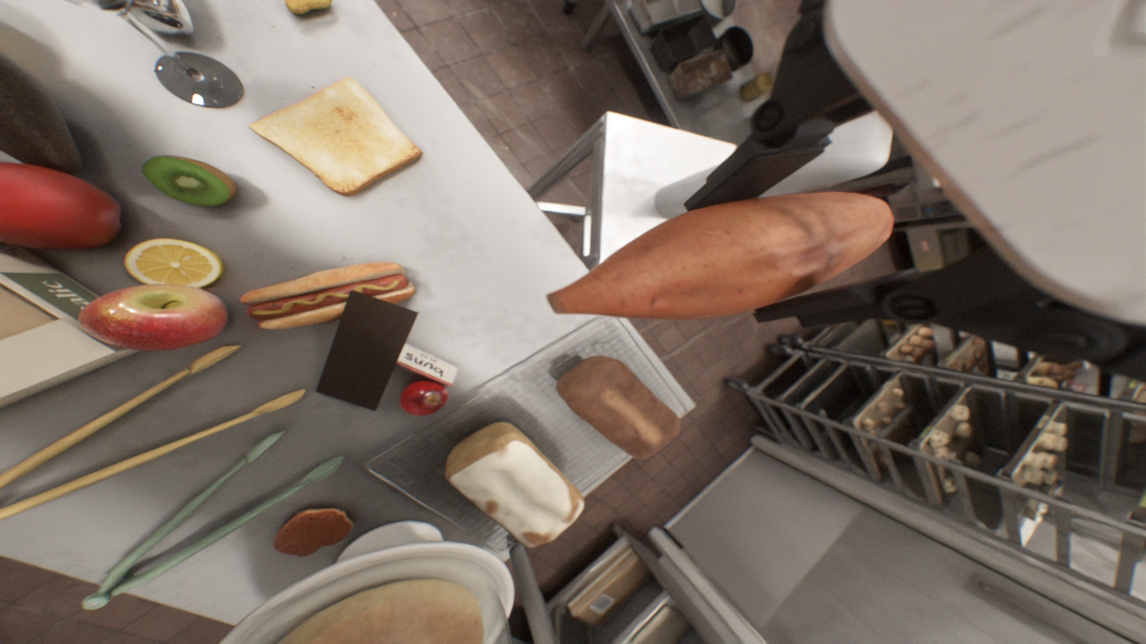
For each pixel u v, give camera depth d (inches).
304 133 12.05
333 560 15.46
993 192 2.00
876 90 2.30
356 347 13.04
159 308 10.23
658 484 73.69
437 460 16.67
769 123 3.57
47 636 37.48
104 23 10.15
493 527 18.62
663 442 17.83
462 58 44.49
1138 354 2.22
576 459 20.17
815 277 4.32
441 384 14.81
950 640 44.94
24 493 11.12
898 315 3.20
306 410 14.01
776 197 4.63
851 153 13.43
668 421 17.69
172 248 11.36
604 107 53.80
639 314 3.65
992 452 57.75
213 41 11.14
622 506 70.33
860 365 64.33
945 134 2.08
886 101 2.27
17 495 11.06
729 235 3.63
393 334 12.69
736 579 61.74
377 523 15.99
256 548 14.12
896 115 2.26
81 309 10.11
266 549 14.27
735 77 51.66
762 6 63.24
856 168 13.86
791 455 75.79
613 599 61.50
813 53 3.13
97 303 9.18
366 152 12.90
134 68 10.54
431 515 17.03
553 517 15.90
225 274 12.24
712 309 3.86
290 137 11.91
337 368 13.45
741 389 72.76
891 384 58.39
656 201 24.27
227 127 11.62
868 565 55.30
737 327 75.57
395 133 13.19
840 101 2.94
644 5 40.60
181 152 11.27
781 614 54.77
